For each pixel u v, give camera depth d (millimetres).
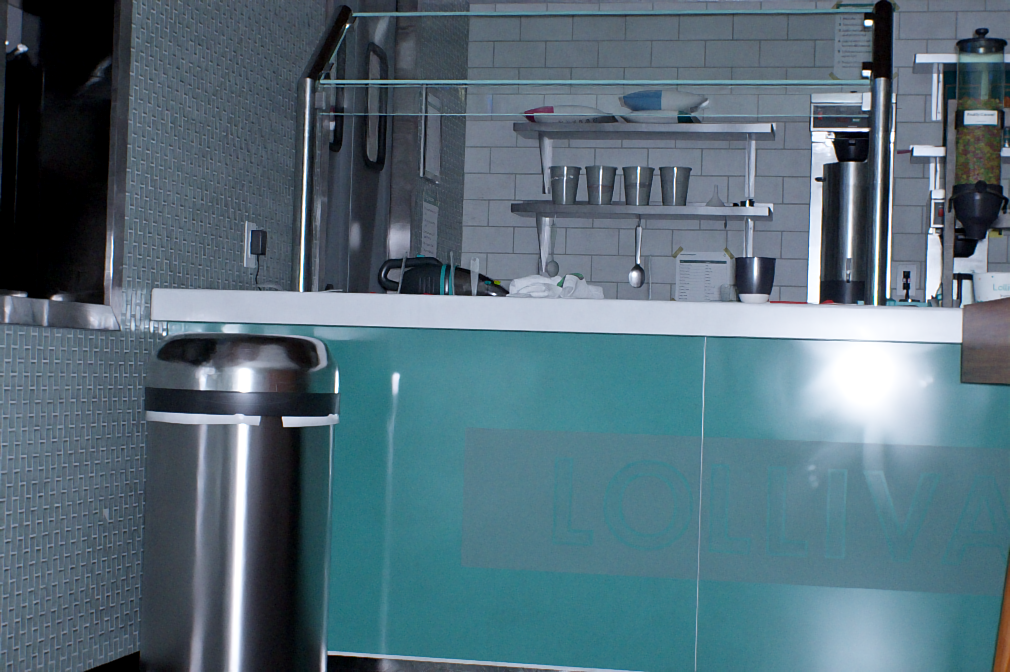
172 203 3995
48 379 3412
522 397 3824
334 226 5441
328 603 3681
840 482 3687
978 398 3637
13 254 3692
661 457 3762
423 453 3864
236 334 3553
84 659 3607
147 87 3838
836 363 3695
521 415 3823
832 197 6128
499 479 3829
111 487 3713
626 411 3779
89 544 3615
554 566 3802
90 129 3664
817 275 6336
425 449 3863
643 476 3768
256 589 3509
